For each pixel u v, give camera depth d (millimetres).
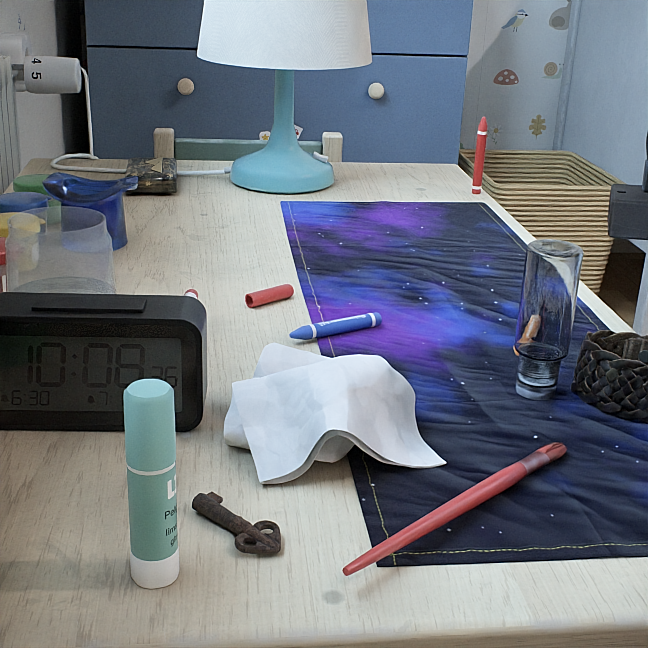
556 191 1922
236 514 470
